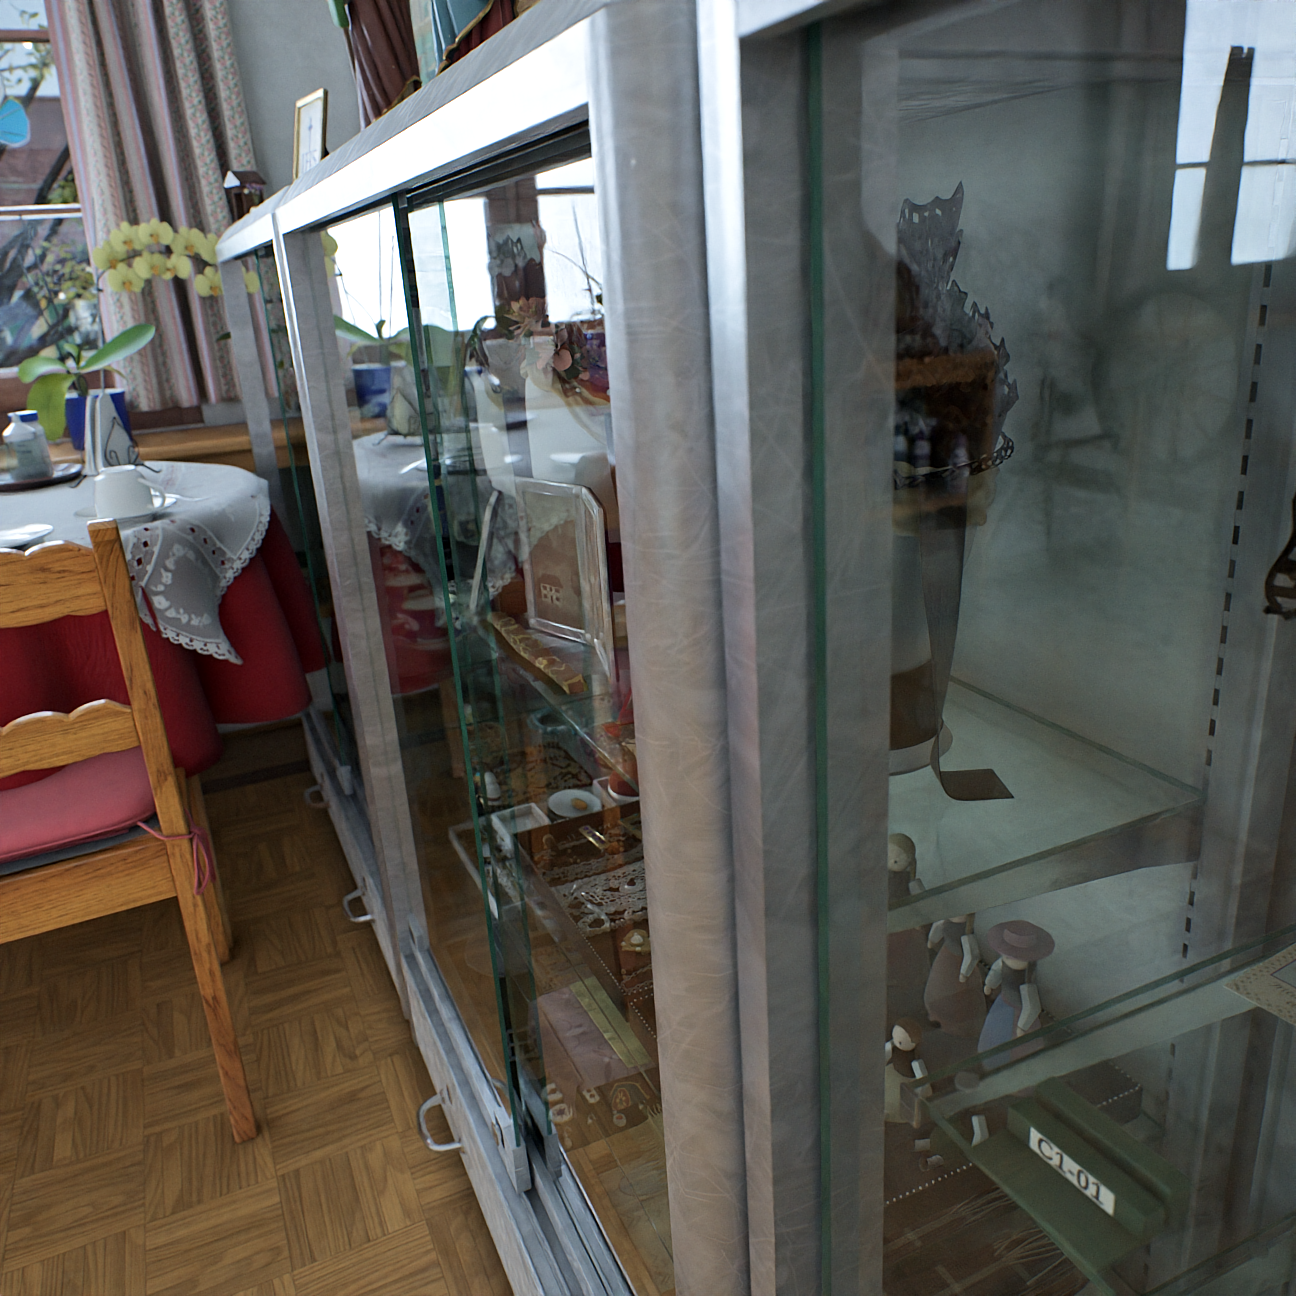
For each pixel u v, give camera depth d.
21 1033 1.736
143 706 1.289
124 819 1.374
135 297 2.328
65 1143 1.503
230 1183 1.416
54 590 1.214
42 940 1.987
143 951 1.932
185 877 1.385
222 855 2.243
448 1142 1.459
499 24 1.056
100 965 1.900
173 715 1.568
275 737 2.815
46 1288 1.283
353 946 1.905
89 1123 1.536
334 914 2.006
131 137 2.241
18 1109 1.572
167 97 2.258
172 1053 1.667
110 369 2.346
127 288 2.257
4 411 2.423
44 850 1.330
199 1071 1.624
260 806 2.445
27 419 2.046
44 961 1.923
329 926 1.969
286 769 2.623
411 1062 1.613
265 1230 1.342
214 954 1.426
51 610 1.221
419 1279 1.262
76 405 2.286
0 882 1.304
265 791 2.516
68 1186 1.429
